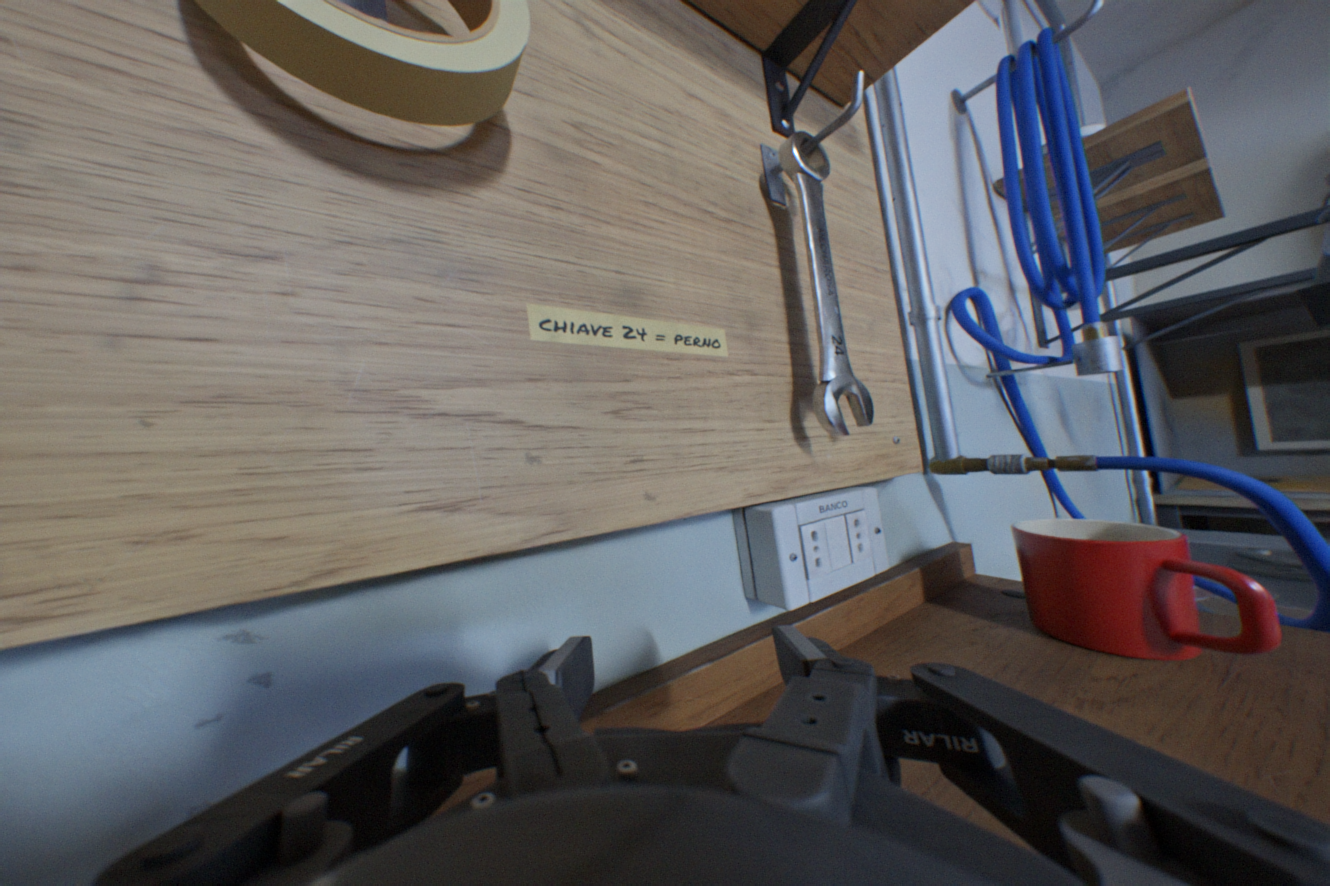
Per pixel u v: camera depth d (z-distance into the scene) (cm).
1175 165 59.4
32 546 10.3
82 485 10.8
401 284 15.3
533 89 19.1
